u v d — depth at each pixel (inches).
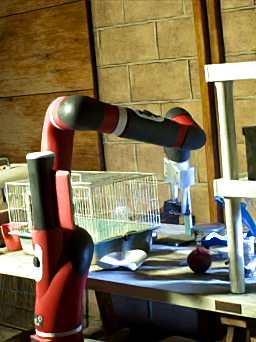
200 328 162.03
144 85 160.60
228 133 84.57
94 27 167.70
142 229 111.94
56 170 90.94
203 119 146.68
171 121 98.17
